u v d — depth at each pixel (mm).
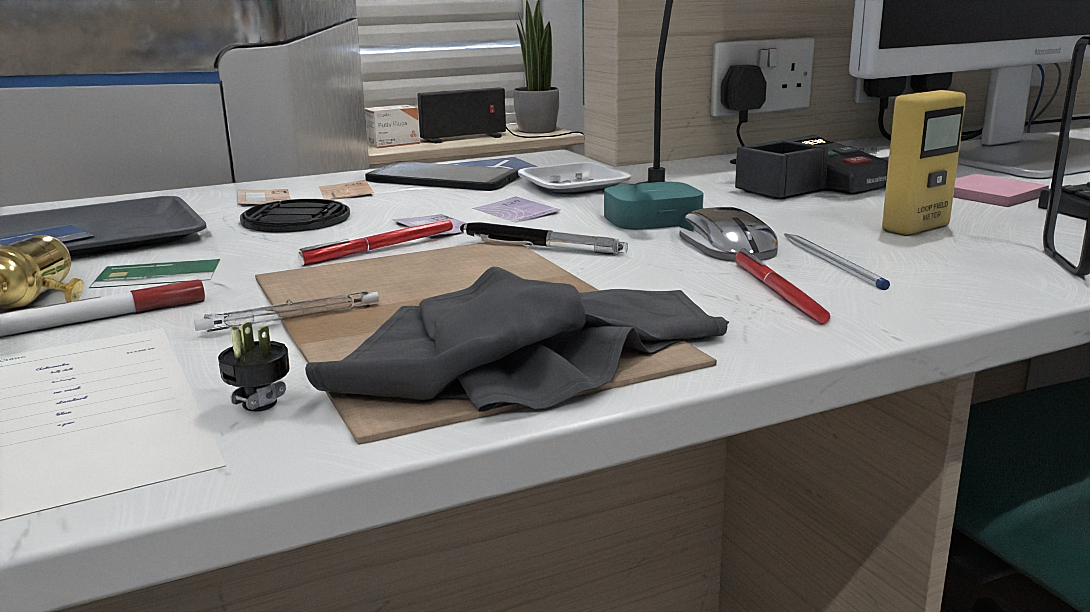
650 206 829
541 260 738
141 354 576
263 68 1112
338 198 962
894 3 949
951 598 1519
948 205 818
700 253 763
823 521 860
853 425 803
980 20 1012
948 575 1576
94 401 514
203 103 1112
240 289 693
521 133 3098
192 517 406
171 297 652
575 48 3389
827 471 843
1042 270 708
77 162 1126
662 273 714
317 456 453
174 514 406
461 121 2980
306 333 597
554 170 1035
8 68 1086
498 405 495
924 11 971
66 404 510
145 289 648
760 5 1122
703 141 1144
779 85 1157
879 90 1195
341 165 1498
